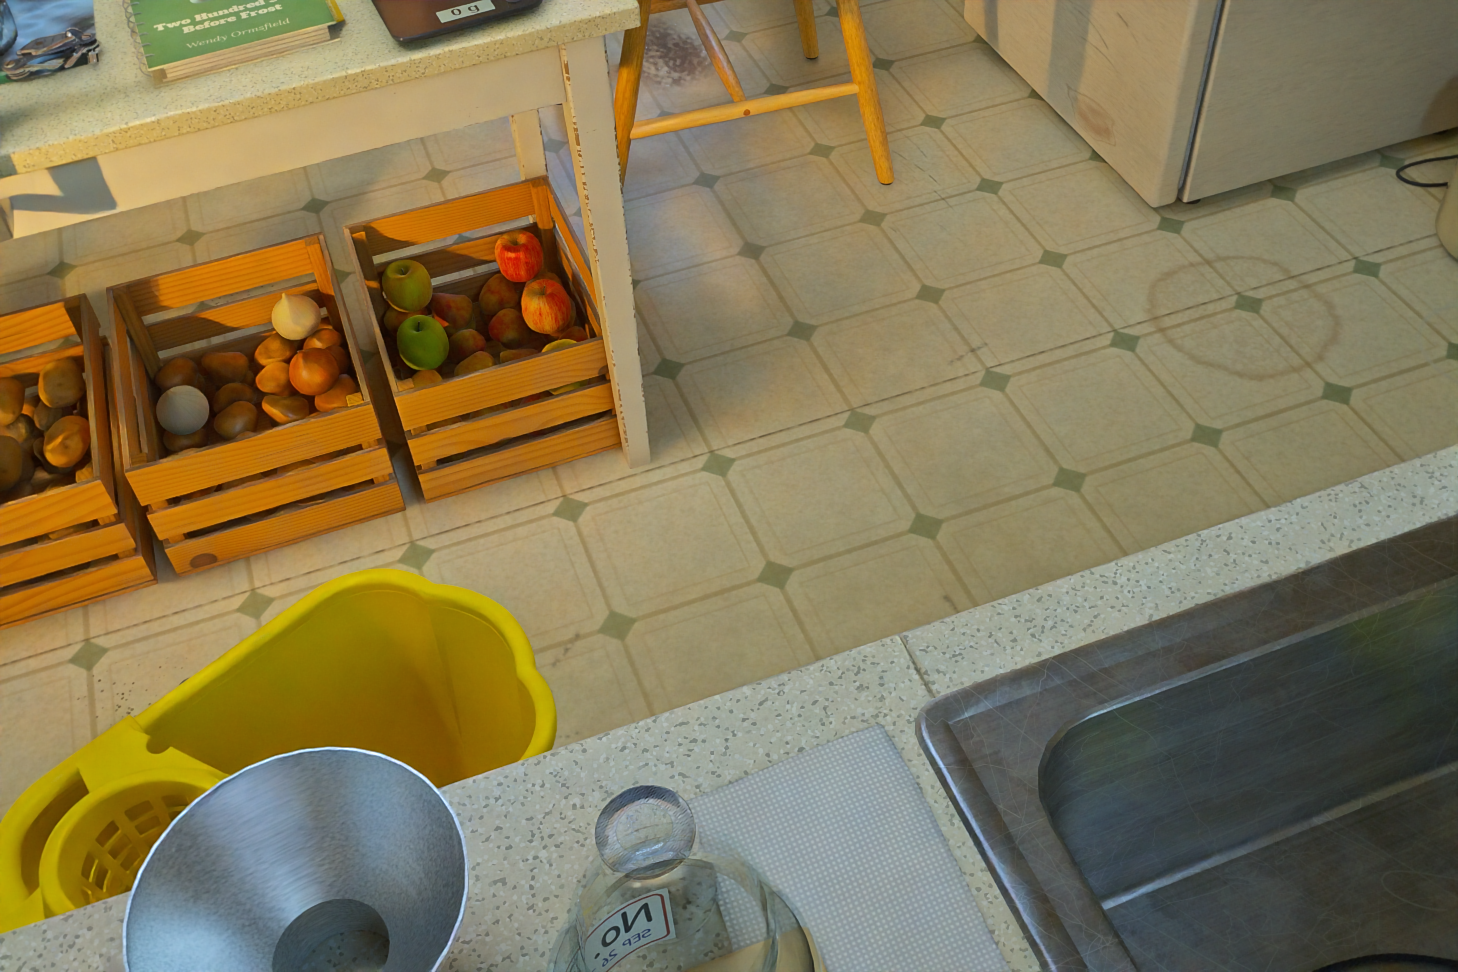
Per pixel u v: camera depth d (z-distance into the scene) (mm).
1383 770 878
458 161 2682
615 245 1807
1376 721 829
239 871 615
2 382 2104
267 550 2032
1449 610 772
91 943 655
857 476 2073
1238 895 852
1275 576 764
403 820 618
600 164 1713
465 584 1973
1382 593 749
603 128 1679
